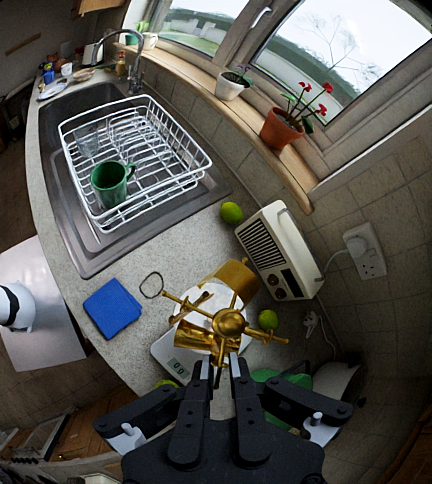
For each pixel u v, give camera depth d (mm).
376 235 309
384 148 200
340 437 274
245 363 117
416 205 184
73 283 337
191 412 62
